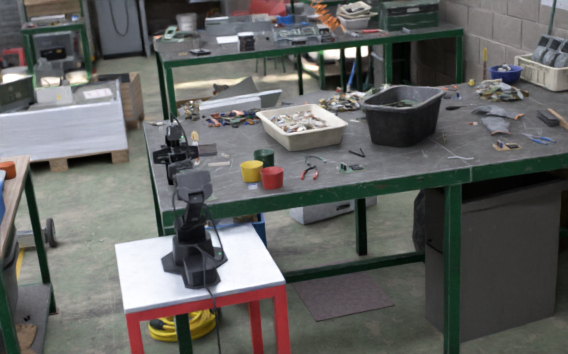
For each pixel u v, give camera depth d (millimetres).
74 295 4015
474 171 2855
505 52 5288
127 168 5960
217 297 2252
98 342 3554
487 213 3165
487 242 3211
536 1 4813
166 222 2662
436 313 3431
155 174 3012
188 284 2283
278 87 8209
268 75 8819
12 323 2633
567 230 3746
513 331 3391
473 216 3143
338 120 3244
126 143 6059
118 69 9815
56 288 4106
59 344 3562
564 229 3756
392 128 3081
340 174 2858
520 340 3320
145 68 9748
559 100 3608
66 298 3990
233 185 2829
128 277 2376
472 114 3490
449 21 6101
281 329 2339
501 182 3459
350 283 3911
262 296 2288
